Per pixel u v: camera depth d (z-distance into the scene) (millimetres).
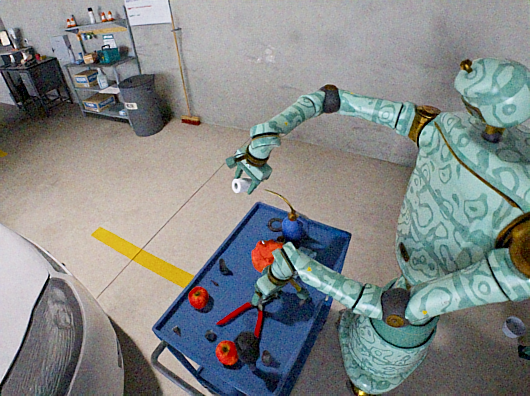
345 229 2122
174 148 3192
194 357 715
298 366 1176
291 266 668
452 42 1876
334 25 2233
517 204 418
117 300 1723
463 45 1848
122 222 2299
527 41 1612
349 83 2496
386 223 2137
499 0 1562
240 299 880
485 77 404
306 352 1224
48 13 3718
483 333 1382
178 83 3438
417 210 704
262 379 682
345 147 2932
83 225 2286
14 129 4189
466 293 453
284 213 1151
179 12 2799
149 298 1738
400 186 2470
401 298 557
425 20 1879
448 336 1404
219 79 3131
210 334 789
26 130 4086
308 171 2714
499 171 449
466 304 458
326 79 2577
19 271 971
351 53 2317
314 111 819
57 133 3844
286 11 2336
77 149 3379
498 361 1250
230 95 3202
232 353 691
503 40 1689
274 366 708
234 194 2510
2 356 678
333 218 2220
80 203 2522
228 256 1017
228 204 2414
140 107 3204
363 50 2253
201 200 2471
